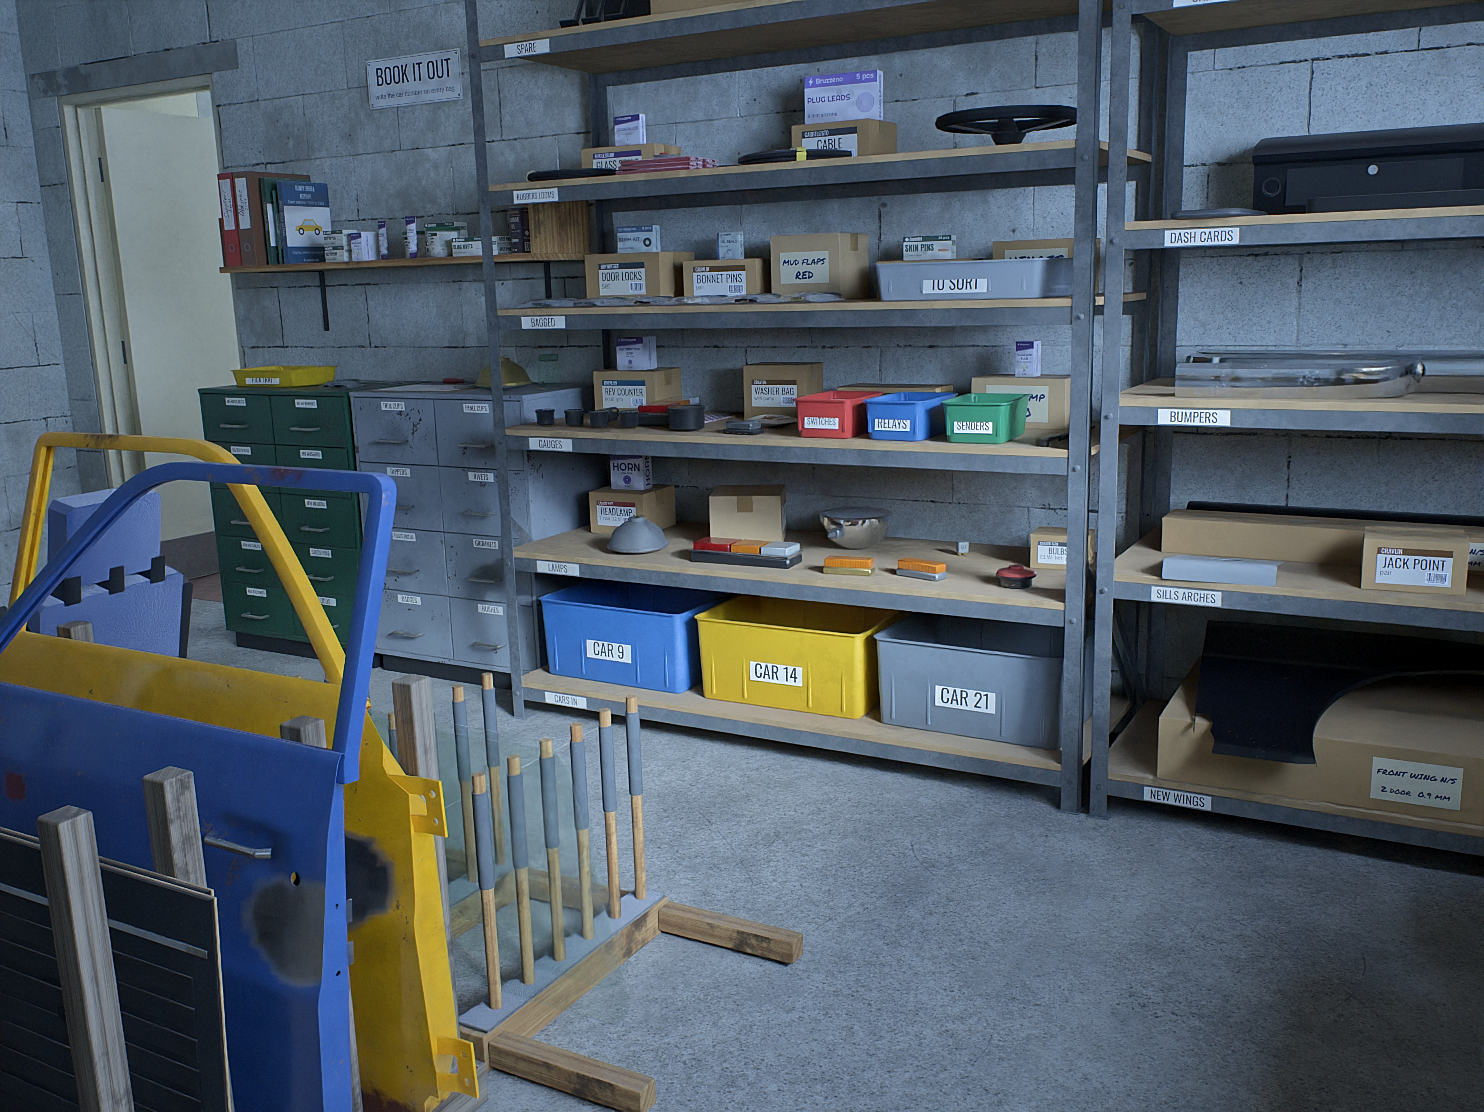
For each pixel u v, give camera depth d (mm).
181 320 5877
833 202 3805
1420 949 2491
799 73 3779
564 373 4396
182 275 5863
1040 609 3100
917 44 3574
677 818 3202
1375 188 2922
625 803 3304
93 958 1494
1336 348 3233
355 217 4713
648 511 4034
